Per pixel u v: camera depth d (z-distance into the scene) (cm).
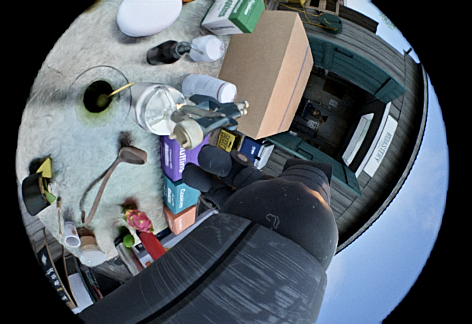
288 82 74.3
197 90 29.5
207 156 8.2
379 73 48.7
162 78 26.1
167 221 58.4
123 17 5.6
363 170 124.4
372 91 82.8
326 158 141.3
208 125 15.4
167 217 55.0
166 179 43.9
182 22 18.0
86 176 20.3
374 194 115.9
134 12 6.1
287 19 38.3
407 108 48.6
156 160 39.3
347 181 104.3
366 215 126.1
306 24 95.6
